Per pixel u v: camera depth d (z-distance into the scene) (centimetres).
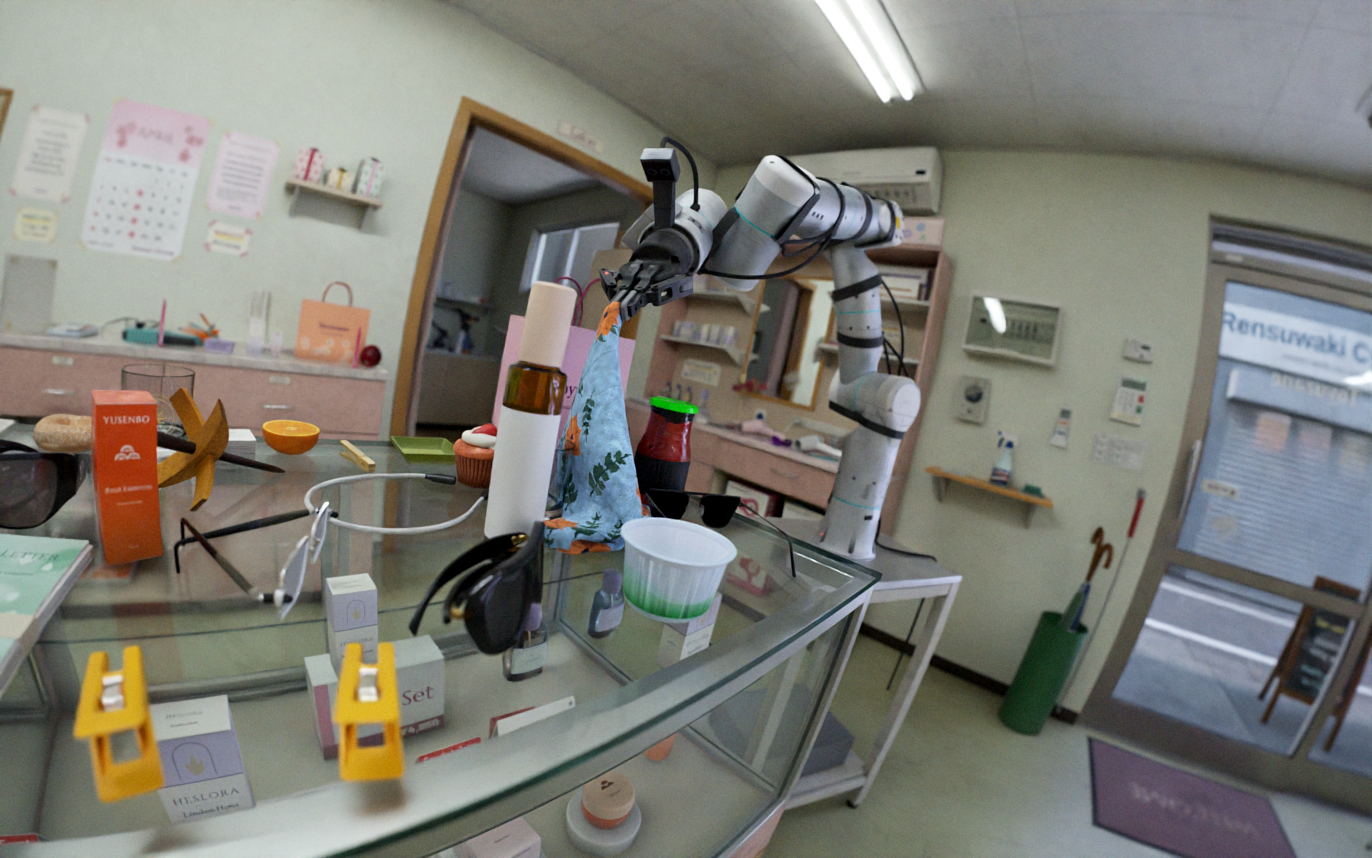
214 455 32.3
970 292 194.4
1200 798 94.1
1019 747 135.6
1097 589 151.5
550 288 35.8
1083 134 149.1
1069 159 162.5
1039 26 106.5
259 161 123.0
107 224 89.8
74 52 62.3
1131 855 79.3
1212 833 77.4
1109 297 154.7
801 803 97.8
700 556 41.3
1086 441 160.0
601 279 59.3
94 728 8.3
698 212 67.5
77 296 87.3
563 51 187.5
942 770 124.7
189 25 87.8
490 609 25.2
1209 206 124.3
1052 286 170.5
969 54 132.9
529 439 36.6
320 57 125.5
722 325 284.7
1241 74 78.5
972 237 193.6
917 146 209.1
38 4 45.6
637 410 265.8
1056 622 156.1
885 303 207.3
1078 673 151.1
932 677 183.2
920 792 114.7
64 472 19.5
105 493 18.4
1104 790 108.1
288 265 141.5
